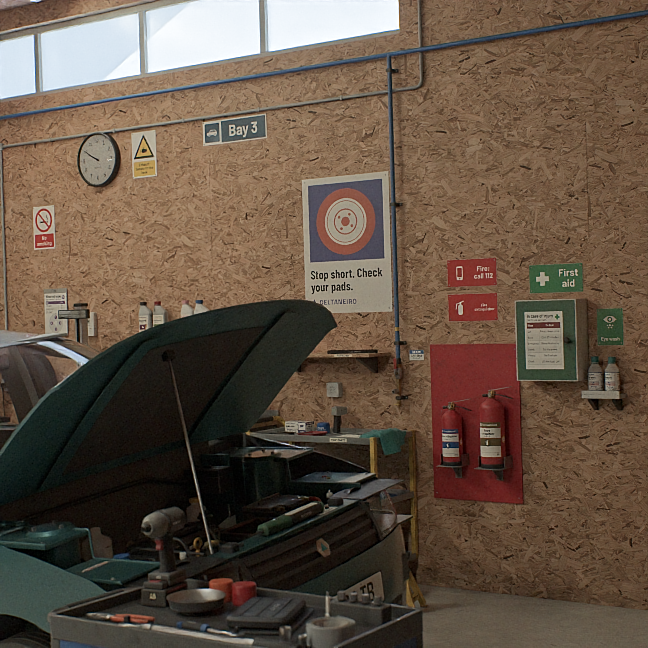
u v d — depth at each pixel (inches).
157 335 155.33
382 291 279.58
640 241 245.89
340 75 284.51
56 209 337.15
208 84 303.77
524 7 258.49
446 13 268.77
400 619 112.85
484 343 265.76
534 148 258.07
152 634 111.20
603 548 251.94
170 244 314.63
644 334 245.94
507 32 260.81
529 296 259.60
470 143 266.36
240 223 301.89
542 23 256.33
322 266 288.56
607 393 246.05
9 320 348.77
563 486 256.46
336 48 284.93
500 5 261.54
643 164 245.13
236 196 302.35
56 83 341.38
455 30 267.65
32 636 152.42
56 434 158.09
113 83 324.14
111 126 324.94
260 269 298.85
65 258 335.72
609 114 248.78
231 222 303.44
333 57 285.45
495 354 263.85
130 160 321.51
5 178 348.13
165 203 315.20
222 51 308.57
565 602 255.68
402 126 275.68
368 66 280.23
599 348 251.28
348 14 287.50
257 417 202.48
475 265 266.36
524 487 261.41
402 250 276.53
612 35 247.99
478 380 266.27
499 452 259.11
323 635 107.59
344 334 285.79
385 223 278.67
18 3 338.80
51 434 156.87
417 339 274.99
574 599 255.76
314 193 289.27
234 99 301.90
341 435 276.81
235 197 302.54
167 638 110.21
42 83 344.37
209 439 197.26
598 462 252.05
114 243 325.46
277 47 299.10
